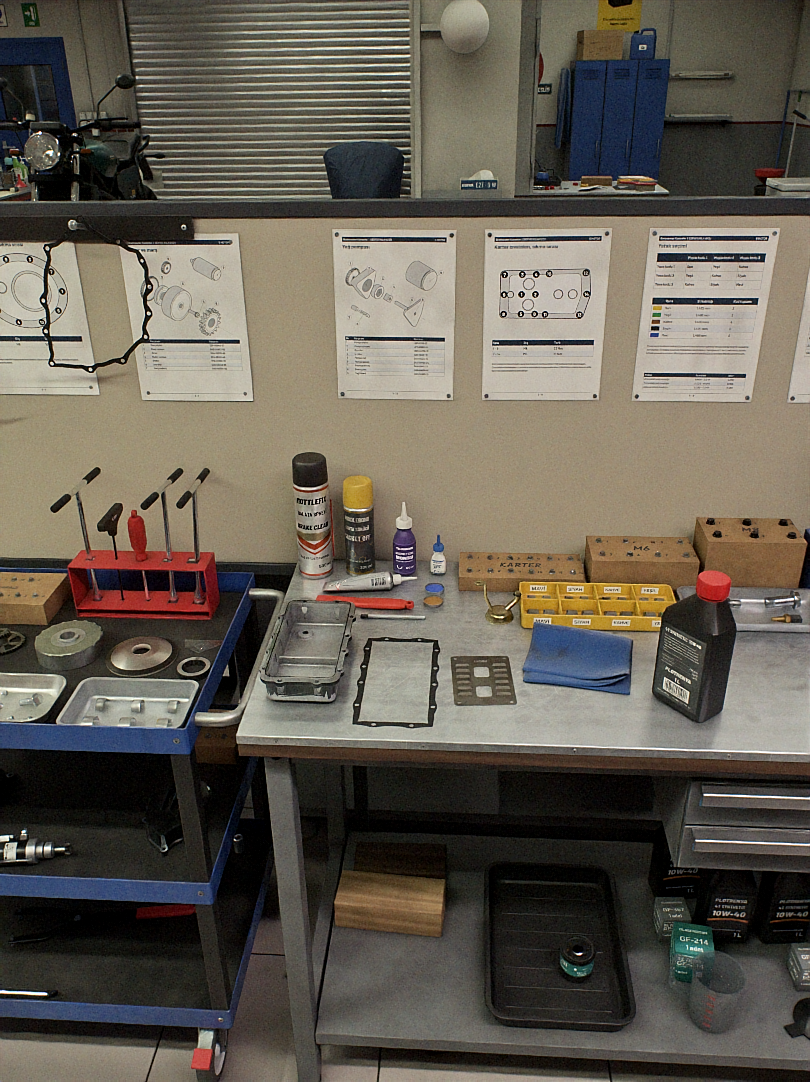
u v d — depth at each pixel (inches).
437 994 69.41
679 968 69.49
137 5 367.01
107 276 63.91
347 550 68.95
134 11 367.62
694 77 365.02
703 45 360.64
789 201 58.56
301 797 88.48
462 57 115.96
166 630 68.04
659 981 70.12
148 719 58.61
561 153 381.70
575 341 63.68
